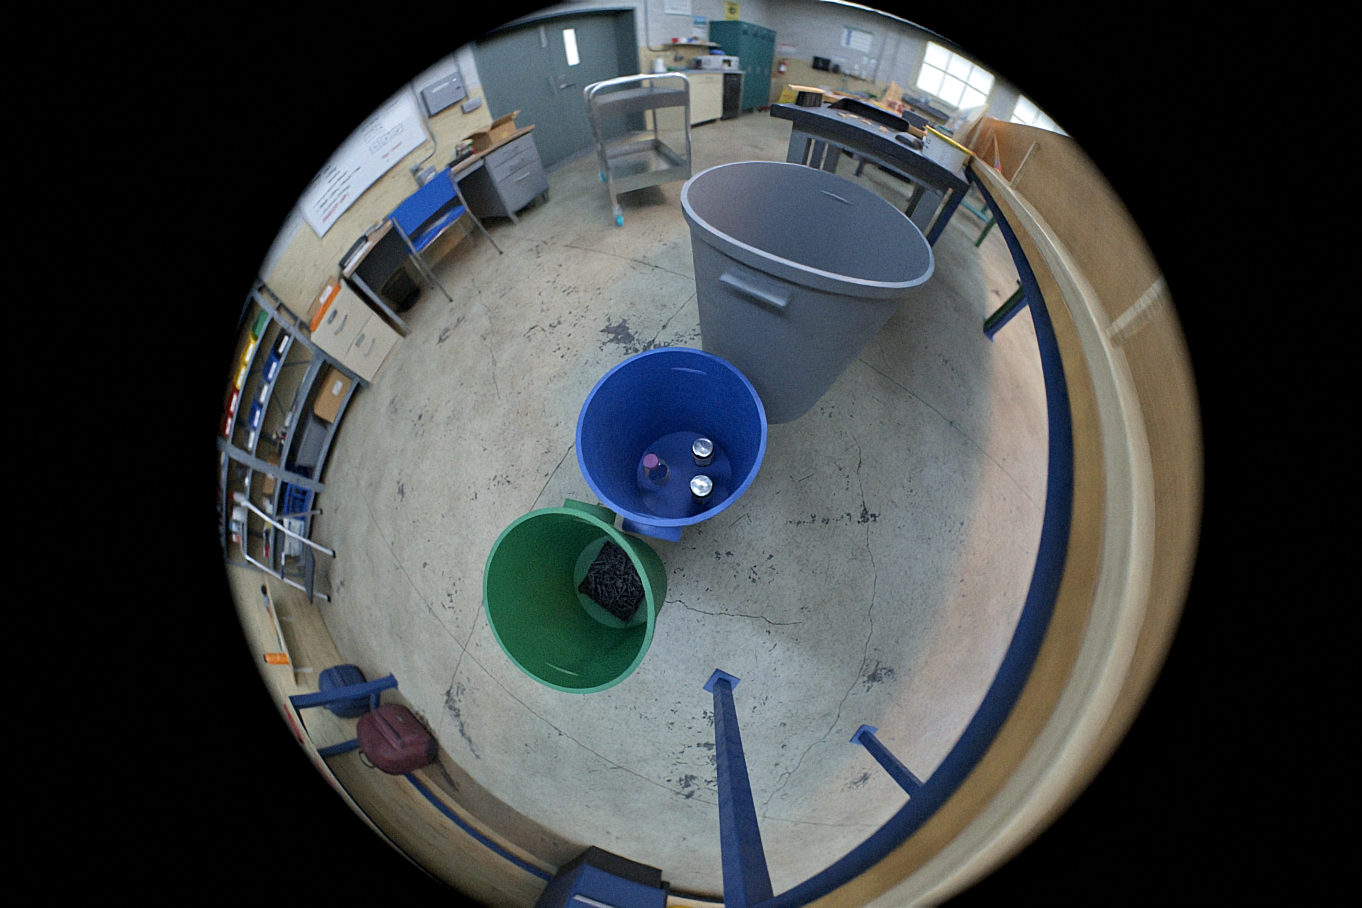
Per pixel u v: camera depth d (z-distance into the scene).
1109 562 0.060
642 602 0.898
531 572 0.671
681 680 0.839
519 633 0.539
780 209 0.642
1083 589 0.076
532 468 1.001
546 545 0.701
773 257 0.374
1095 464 0.095
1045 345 0.202
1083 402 0.115
